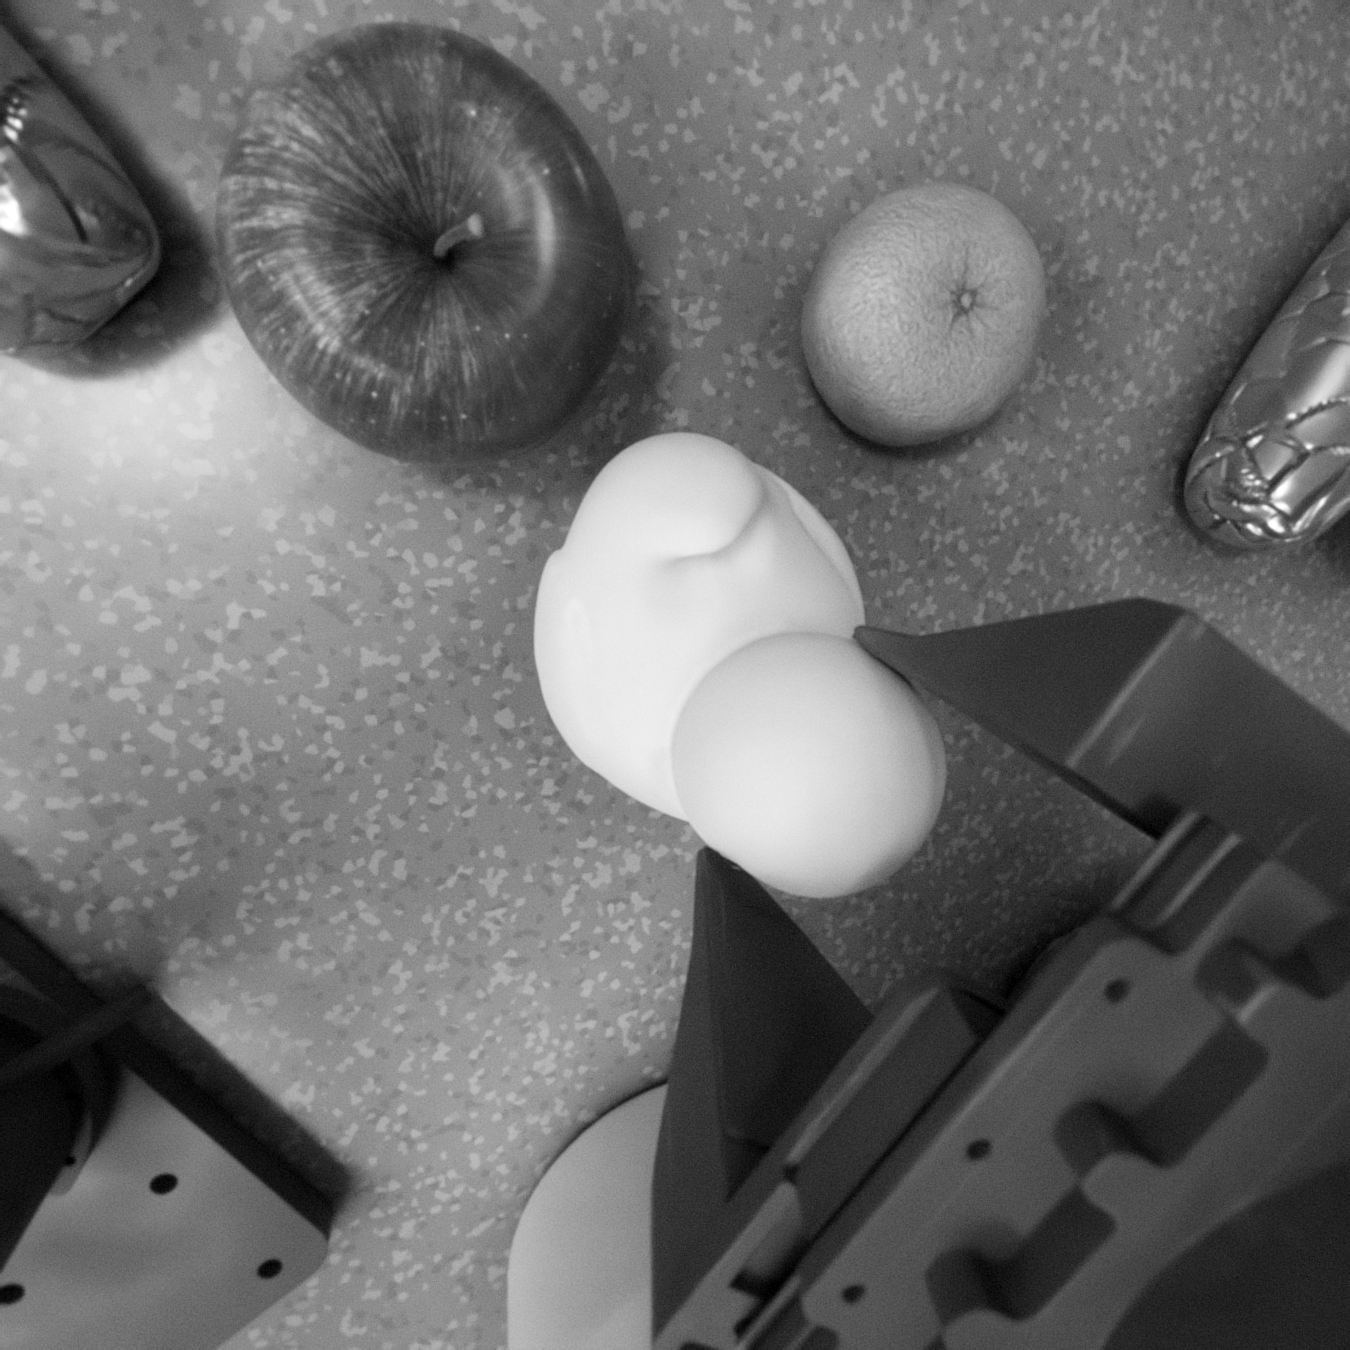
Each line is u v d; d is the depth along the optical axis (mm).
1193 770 81
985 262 176
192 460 170
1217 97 241
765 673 141
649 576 149
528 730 207
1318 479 226
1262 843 84
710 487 141
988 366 181
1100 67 225
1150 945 65
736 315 204
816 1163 82
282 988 199
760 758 133
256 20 158
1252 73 244
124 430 164
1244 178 251
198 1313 198
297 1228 202
